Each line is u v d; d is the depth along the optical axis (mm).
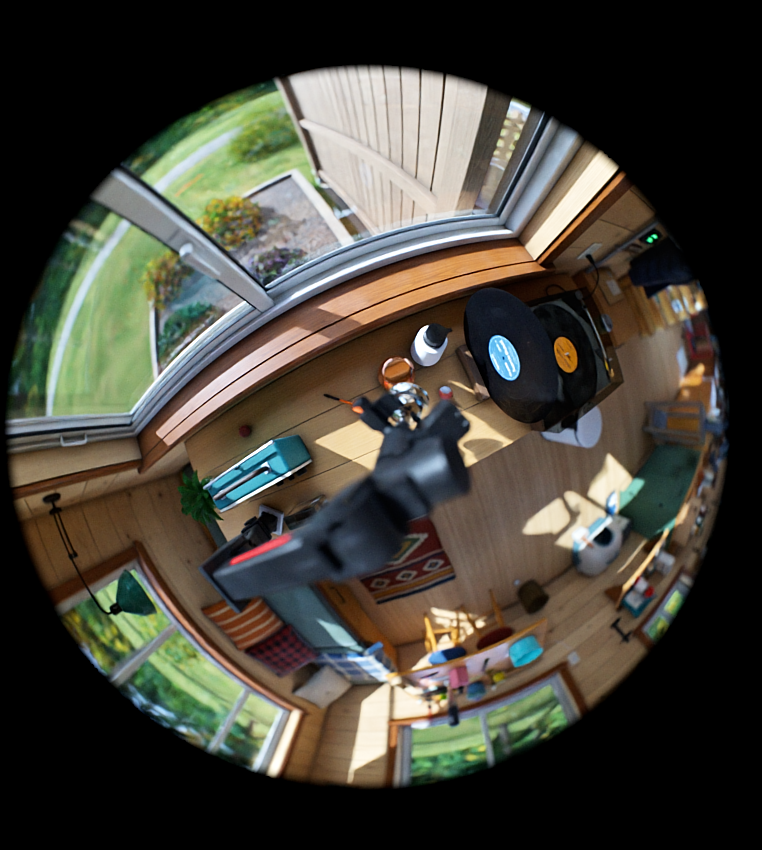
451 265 421
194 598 787
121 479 561
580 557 1154
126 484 663
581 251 326
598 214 119
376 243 392
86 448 301
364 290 444
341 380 611
